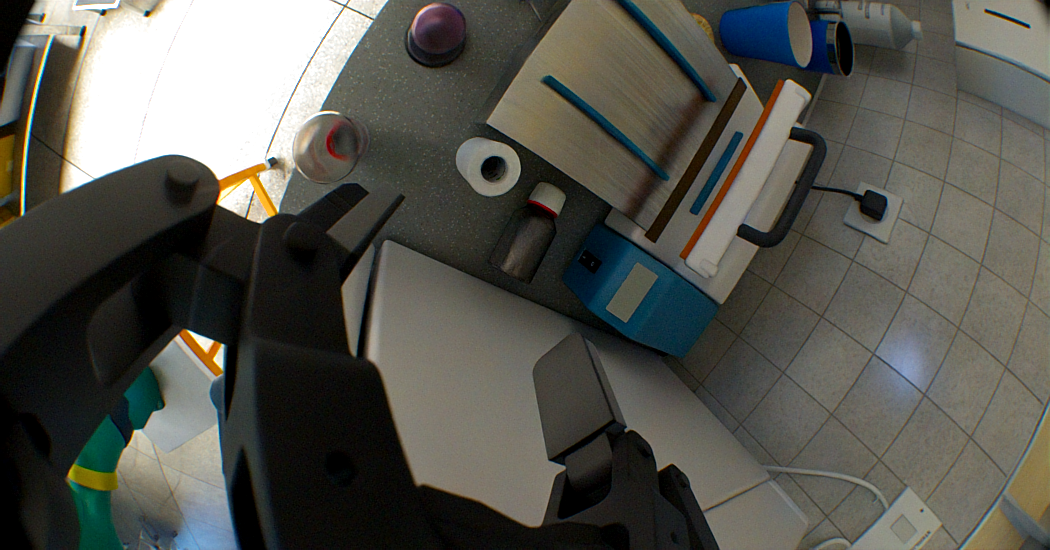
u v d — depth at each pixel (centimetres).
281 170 89.5
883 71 30.8
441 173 30.7
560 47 22.4
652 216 33.4
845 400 29.7
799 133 23.2
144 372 27.1
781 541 17.4
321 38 74.4
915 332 23.8
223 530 150.2
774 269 45.3
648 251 36.0
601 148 27.9
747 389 42.5
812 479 28.9
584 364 9.4
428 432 13.1
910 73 25.6
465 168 25.2
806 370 36.0
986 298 14.6
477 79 27.6
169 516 119.9
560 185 35.9
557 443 8.3
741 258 34.7
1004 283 12.0
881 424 24.2
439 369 17.6
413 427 12.8
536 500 12.8
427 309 22.8
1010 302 10.7
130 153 52.4
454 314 24.6
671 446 24.7
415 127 27.7
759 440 37.7
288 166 90.0
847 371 30.9
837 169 39.1
